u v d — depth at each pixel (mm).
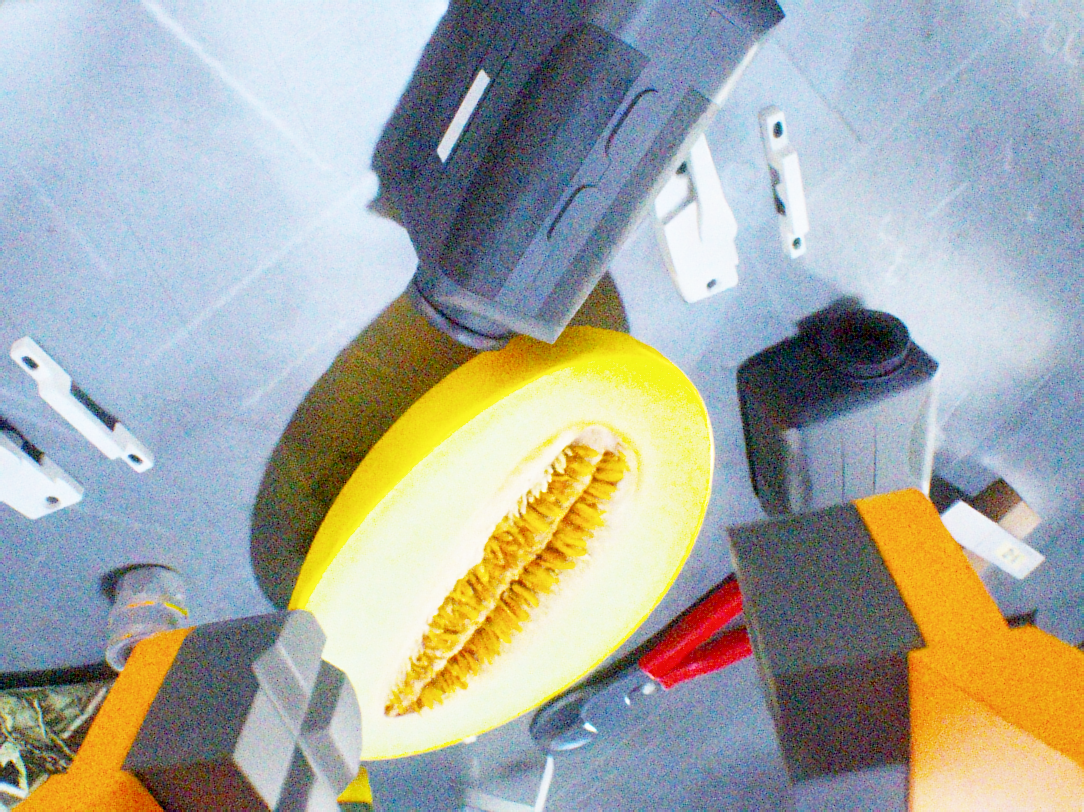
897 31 292
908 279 373
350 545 272
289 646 67
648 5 184
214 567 361
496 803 540
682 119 204
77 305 269
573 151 201
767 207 325
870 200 338
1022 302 408
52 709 355
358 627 300
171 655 68
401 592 295
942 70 308
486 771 551
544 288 223
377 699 333
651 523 313
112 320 276
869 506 60
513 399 252
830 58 292
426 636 326
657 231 313
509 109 208
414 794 543
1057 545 601
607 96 194
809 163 318
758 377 368
